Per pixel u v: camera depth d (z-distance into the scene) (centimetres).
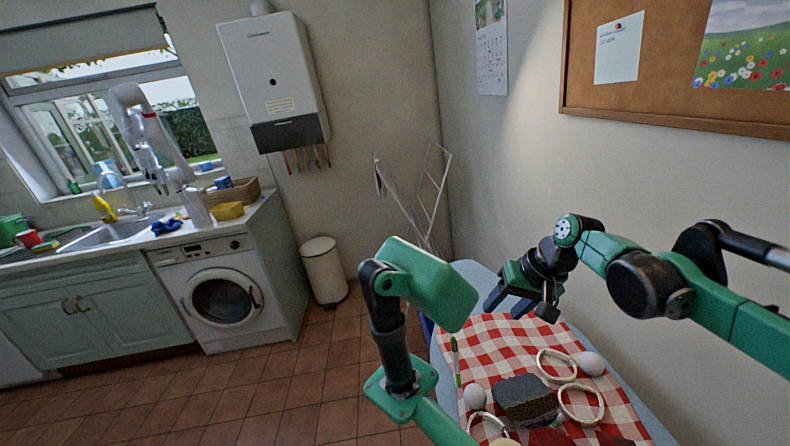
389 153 210.1
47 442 158.0
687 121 41.3
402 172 216.3
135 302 173.9
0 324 172.1
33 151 204.9
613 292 26.8
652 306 22.9
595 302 71.6
